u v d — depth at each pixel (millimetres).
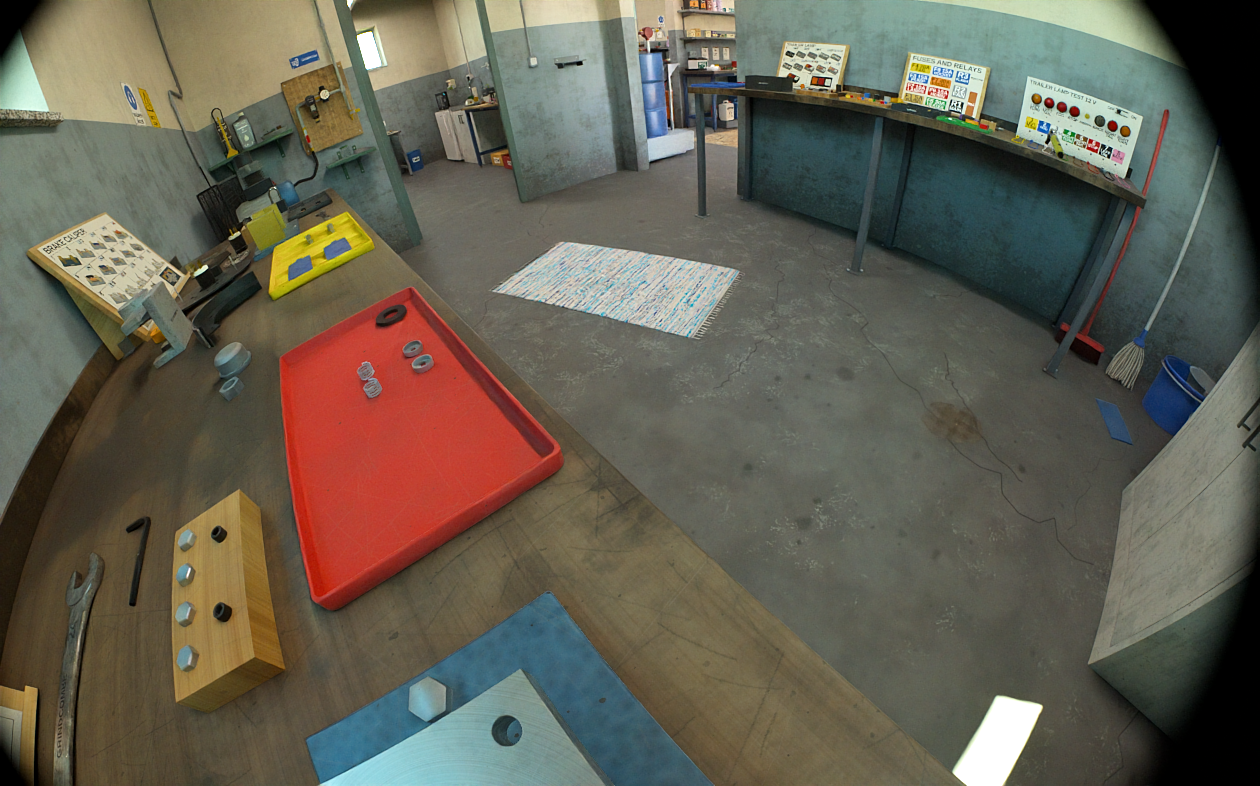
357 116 2329
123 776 101
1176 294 844
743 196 3008
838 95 1660
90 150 569
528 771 83
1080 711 491
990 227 1636
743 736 130
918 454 1179
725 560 1066
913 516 1035
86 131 546
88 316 483
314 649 173
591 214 3030
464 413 281
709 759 126
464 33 4652
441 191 4470
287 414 299
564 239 2732
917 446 1201
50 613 173
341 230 701
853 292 1886
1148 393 996
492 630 166
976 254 1784
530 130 3169
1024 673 630
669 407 1500
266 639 165
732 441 1351
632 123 3481
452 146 5630
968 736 586
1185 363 833
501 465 245
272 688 156
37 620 166
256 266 712
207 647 149
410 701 139
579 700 141
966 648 735
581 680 147
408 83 5376
